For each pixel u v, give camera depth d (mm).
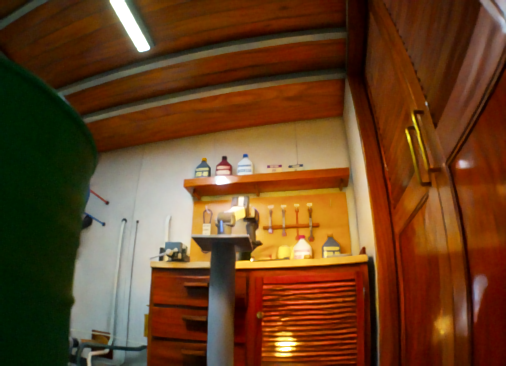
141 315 2099
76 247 564
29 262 386
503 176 488
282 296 1494
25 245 384
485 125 544
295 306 1461
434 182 871
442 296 786
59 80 1932
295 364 1337
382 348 1203
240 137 2560
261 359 1374
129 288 2202
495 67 447
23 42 1560
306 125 2492
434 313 859
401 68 1062
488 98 510
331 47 1840
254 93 2228
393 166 1382
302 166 2191
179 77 2049
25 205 393
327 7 1569
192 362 1418
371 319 1544
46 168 445
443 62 706
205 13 1602
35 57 1698
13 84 389
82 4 1425
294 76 2031
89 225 2489
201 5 1551
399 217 1305
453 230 734
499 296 480
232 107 2359
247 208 1737
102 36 1661
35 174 418
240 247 1460
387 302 1288
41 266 412
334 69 1999
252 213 1932
